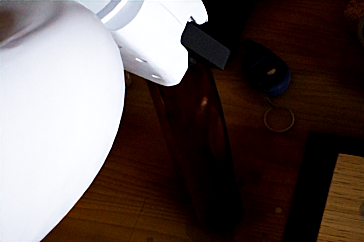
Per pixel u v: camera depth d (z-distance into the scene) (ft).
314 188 2.423
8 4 0.835
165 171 2.559
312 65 2.708
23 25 0.806
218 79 2.738
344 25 2.745
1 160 0.701
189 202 2.480
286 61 2.735
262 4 2.902
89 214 2.512
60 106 0.781
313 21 2.818
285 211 2.409
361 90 2.617
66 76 0.789
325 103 2.611
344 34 2.763
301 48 2.757
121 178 2.570
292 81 2.683
